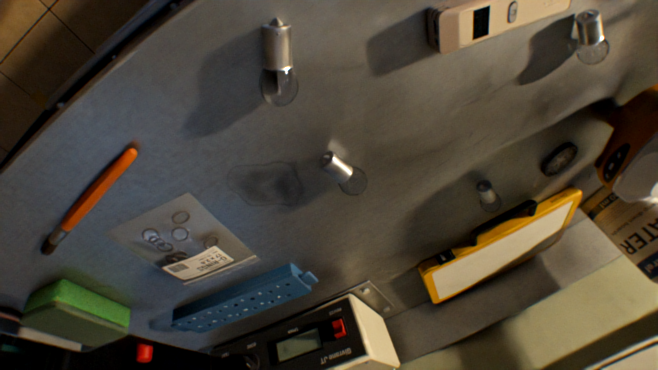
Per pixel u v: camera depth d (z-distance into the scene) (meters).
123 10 0.782
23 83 0.831
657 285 0.367
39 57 0.796
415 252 0.369
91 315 0.263
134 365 2.224
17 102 0.864
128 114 0.164
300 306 0.405
